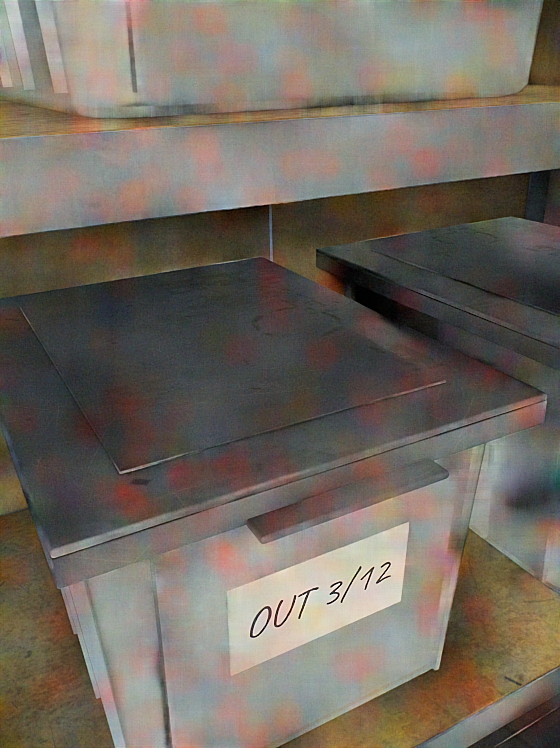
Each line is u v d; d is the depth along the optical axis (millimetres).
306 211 791
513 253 734
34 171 227
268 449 377
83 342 525
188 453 373
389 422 402
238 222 755
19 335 547
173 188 252
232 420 405
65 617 600
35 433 400
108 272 705
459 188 887
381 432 392
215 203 261
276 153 266
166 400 431
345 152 280
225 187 261
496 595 612
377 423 402
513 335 546
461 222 910
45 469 364
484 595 613
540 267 683
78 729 498
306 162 274
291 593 415
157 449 376
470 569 644
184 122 256
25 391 452
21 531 712
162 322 561
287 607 419
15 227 230
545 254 727
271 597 408
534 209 960
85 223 241
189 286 651
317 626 441
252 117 272
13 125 261
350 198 813
